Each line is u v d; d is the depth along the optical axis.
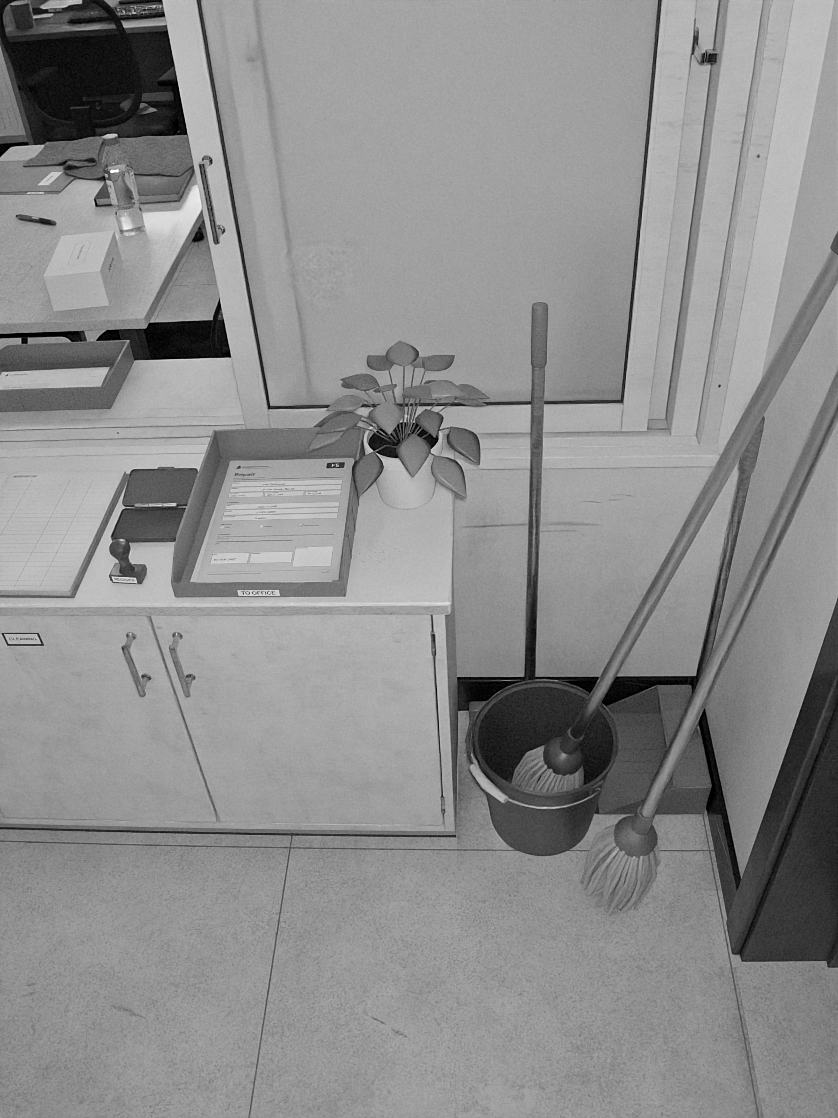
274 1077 1.548
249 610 1.397
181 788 1.730
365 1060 1.563
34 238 2.272
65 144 2.750
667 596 1.859
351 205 1.415
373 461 1.391
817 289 1.068
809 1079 1.501
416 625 1.422
